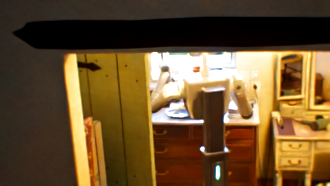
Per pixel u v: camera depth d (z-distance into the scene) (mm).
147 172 2240
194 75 3399
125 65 2110
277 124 4080
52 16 1386
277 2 1298
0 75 1468
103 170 2113
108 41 1386
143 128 2170
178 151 4039
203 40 1352
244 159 3995
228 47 1355
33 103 1486
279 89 4164
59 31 1393
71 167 1547
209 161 3359
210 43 1354
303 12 1299
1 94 1489
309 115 4237
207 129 3305
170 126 3974
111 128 2277
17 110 1501
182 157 4054
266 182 4604
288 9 1301
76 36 1392
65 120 1493
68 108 1481
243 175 4042
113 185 2390
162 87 3733
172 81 3870
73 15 1377
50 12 1382
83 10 1369
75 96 1533
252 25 1321
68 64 1469
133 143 2231
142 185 2284
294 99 4308
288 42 1327
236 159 4004
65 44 1406
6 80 1471
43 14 1387
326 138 3847
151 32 1362
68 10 1374
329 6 1286
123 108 2197
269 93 4317
